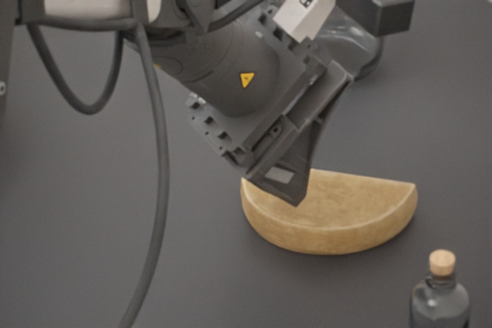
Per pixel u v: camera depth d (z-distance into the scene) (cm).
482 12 128.5
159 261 101.2
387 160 110.1
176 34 82.9
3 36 57.7
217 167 110.5
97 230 104.6
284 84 89.7
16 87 121.9
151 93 69.2
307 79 89.8
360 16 88.1
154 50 83.6
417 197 105.9
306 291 97.7
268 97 90.0
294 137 90.6
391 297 96.7
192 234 103.6
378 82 119.6
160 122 67.9
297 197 97.3
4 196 108.7
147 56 70.6
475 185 106.8
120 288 98.9
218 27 82.0
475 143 111.4
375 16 86.6
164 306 97.1
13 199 108.3
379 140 112.4
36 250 103.0
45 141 114.7
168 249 102.3
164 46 82.4
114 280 99.7
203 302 97.3
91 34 128.8
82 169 111.2
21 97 120.5
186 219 105.1
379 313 95.4
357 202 101.1
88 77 122.6
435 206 104.9
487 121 113.8
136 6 71.7
